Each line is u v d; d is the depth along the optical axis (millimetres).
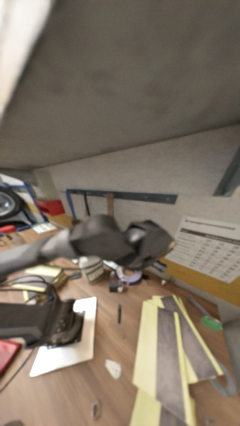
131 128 177
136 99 116
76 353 253
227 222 234
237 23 61
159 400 179
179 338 246
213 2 54
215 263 296
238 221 224
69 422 184
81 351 255
